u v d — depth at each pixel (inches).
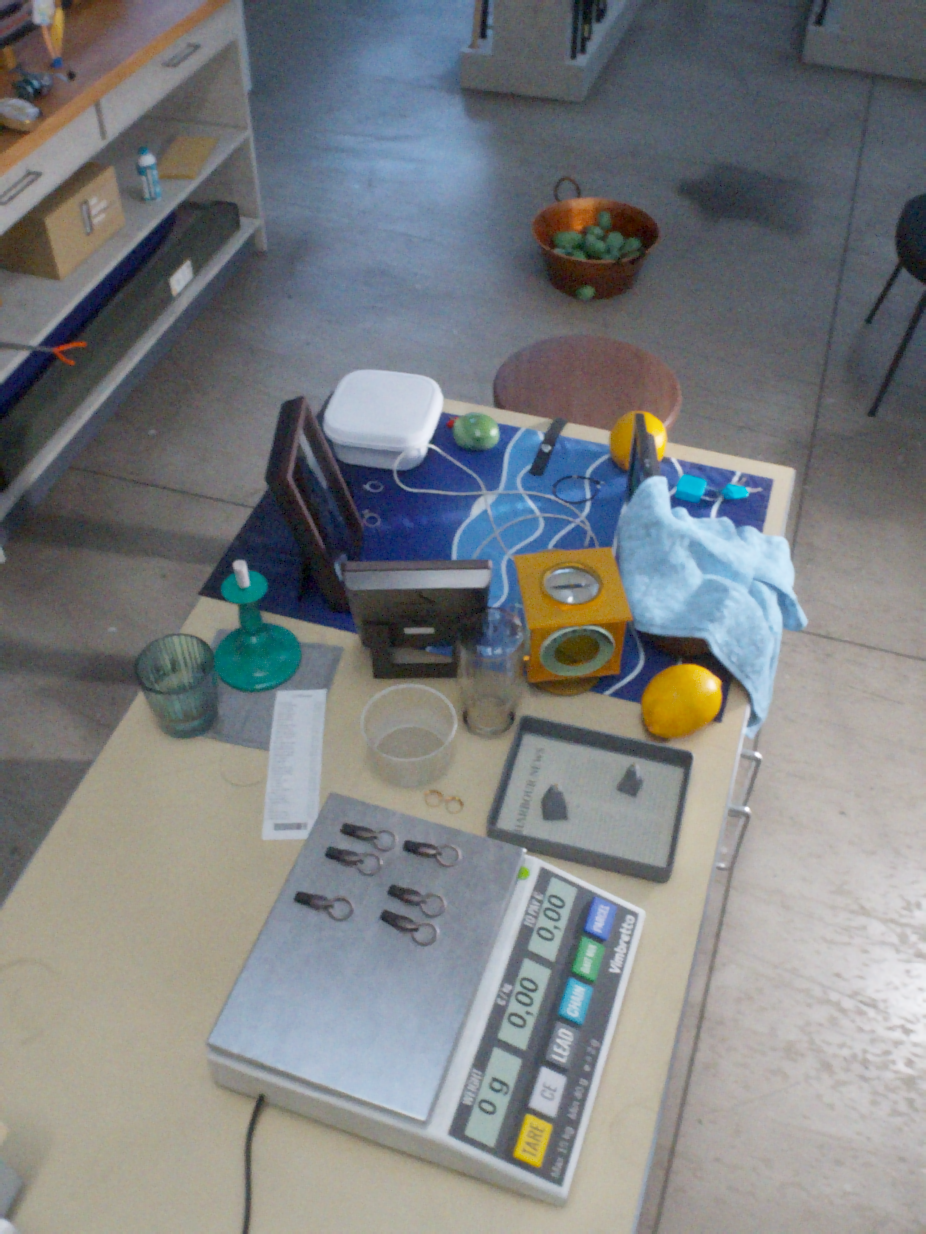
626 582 51.74
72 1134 38.86
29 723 96.55
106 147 133.05
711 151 166.85
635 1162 38.25
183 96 134.97
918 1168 71.81
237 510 114.26
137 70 109.58
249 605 50.21
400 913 40.75
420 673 52.31
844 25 184.36
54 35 101.02
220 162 131.06
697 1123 74.14
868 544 110.58
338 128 172.48
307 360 131.30
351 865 42.06
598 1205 37.32
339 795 44.12
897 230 118.60
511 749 48.45
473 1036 38.42
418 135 170.51
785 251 147.44
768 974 81.14
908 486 116.29
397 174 161.95
